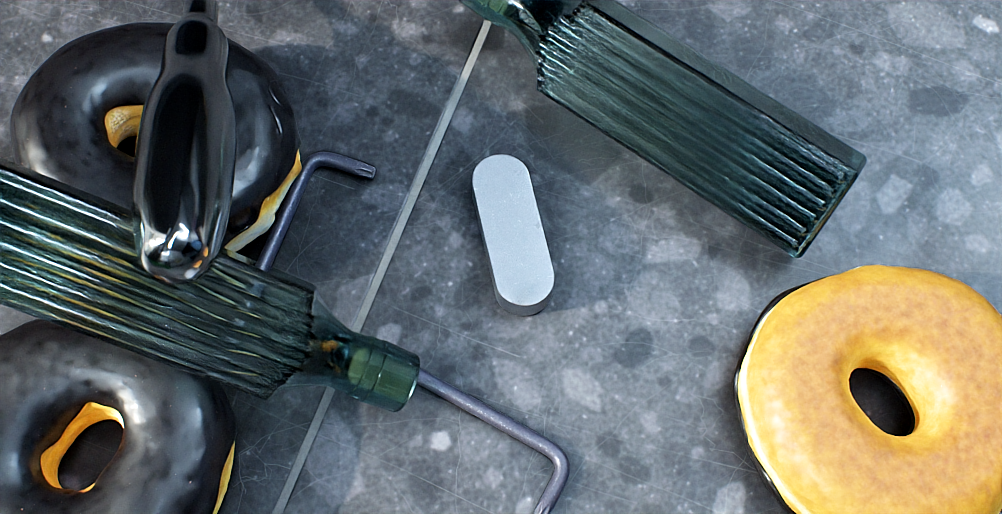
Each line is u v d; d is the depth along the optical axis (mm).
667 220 417
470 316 405
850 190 421
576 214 417
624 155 425
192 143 333
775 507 384
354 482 386
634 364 400
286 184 400
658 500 385
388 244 414
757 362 370
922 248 414
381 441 391
